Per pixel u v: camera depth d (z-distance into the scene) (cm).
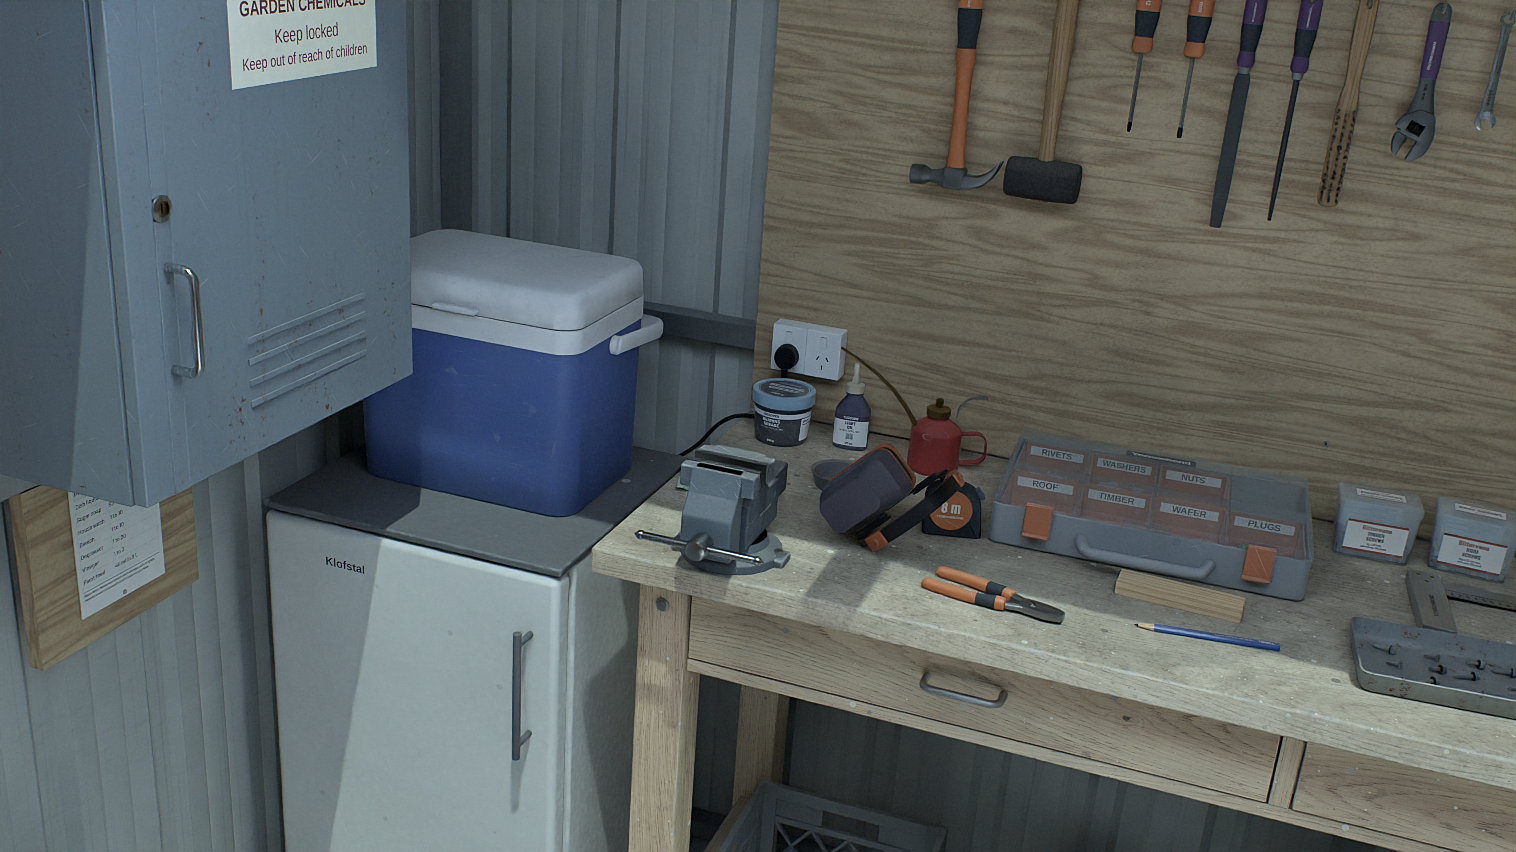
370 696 214.4
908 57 216.0
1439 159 195.9
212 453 158.7
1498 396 202.8
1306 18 192.2
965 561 194.6
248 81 153.0
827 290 232.2
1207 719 174.8
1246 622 183.9
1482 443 205.5
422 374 210.6
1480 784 165.9
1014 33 209.7
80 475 152.2
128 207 140.2
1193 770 177.6
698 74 234.1
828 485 195.2
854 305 231.4
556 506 210.6
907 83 217.3
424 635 207.1
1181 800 245.3
